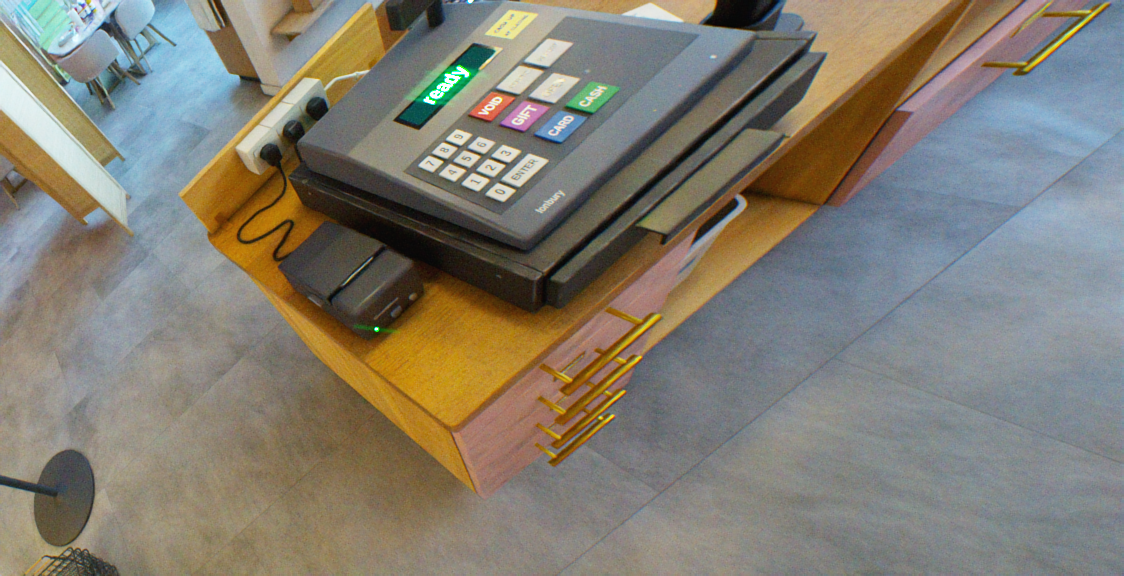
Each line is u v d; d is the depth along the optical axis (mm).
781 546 777
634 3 664
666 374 976
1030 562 645
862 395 808
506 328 543
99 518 1722
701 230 896
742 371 911
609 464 958
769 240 924
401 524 1126
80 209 3057
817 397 837
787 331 902
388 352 616
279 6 2158
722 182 436
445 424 531
